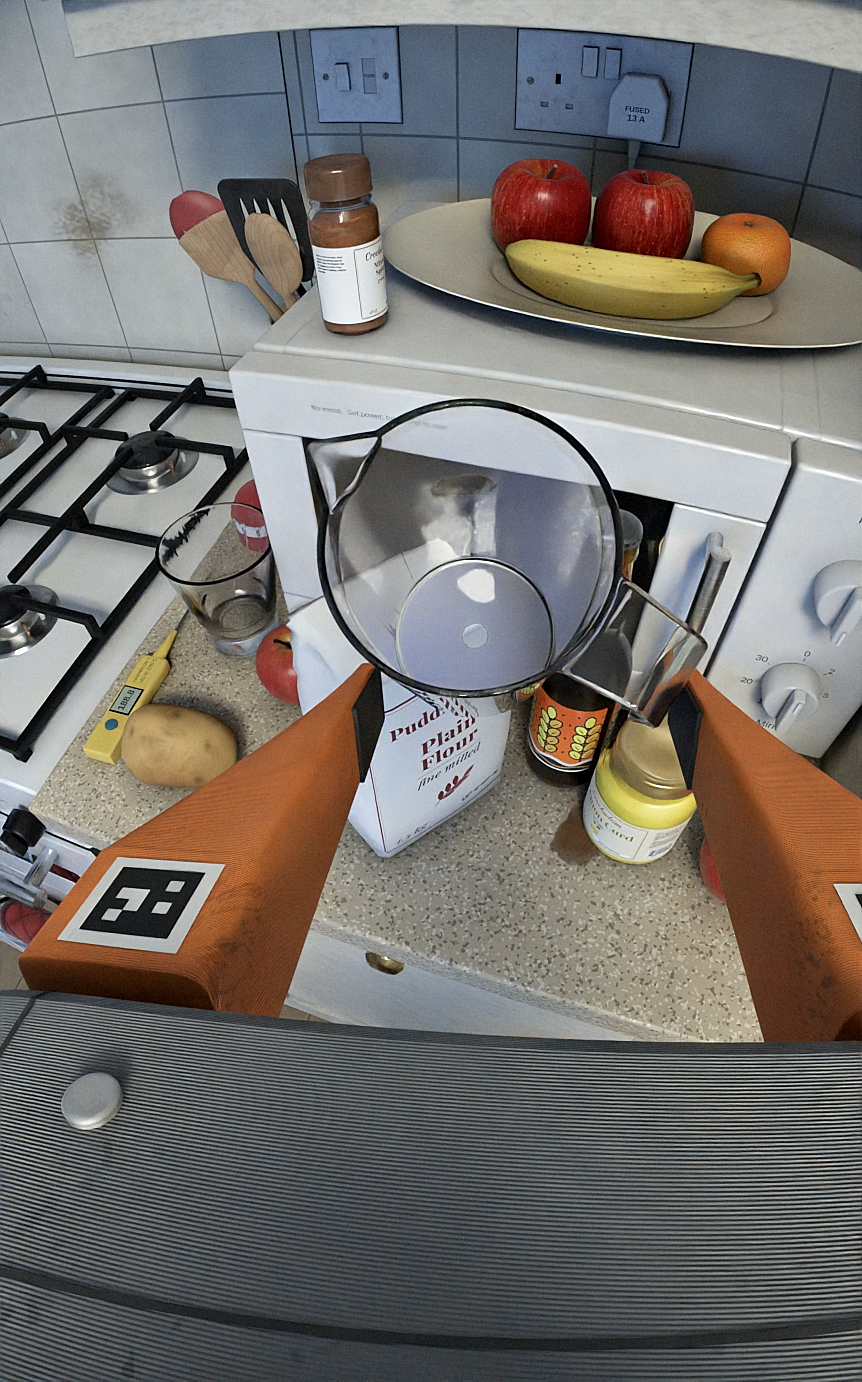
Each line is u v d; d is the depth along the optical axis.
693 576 0.428
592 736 0.473
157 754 0.512
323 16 0.313
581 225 0.439
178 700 0.598
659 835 0.452
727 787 0.117
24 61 0.592
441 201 0.626
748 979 0.101
